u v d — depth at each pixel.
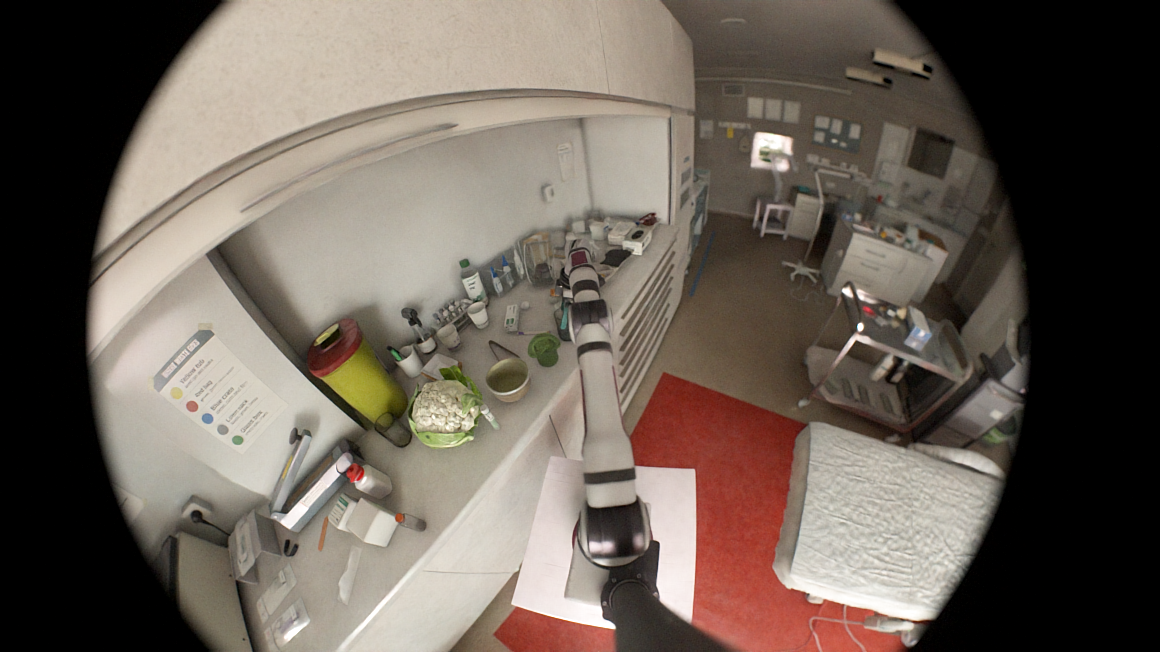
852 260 1.738
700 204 2.638
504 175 1.049
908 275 1.354
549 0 0.291
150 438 0.207
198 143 0.079
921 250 1.159
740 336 1.991
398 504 0.520
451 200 0.891
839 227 1.935
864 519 0.425
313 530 0.451
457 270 1.020
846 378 1.231
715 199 4.060
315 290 0.596
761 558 0.863
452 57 0.238
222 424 0.328
